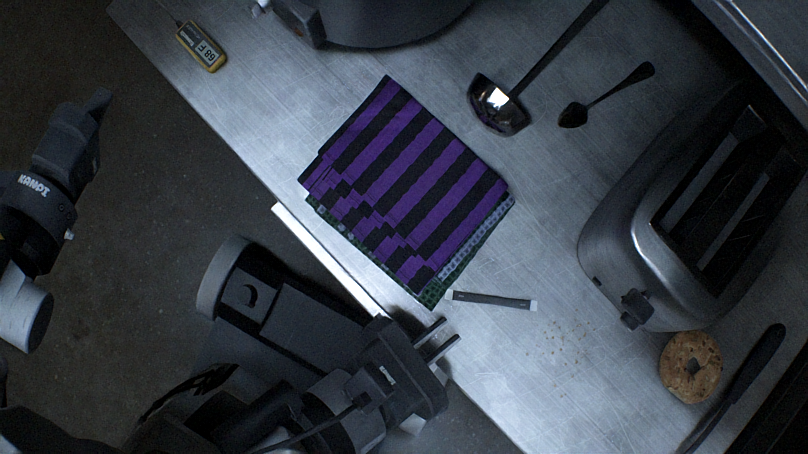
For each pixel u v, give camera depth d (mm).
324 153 891
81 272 1795
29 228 649
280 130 898
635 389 866
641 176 738
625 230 702
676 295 688
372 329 795
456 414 1758
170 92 1839
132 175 1819
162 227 1805
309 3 780
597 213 835
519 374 869
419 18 819
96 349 1776
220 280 1591
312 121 899
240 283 1578
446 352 872
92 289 1791
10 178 686
